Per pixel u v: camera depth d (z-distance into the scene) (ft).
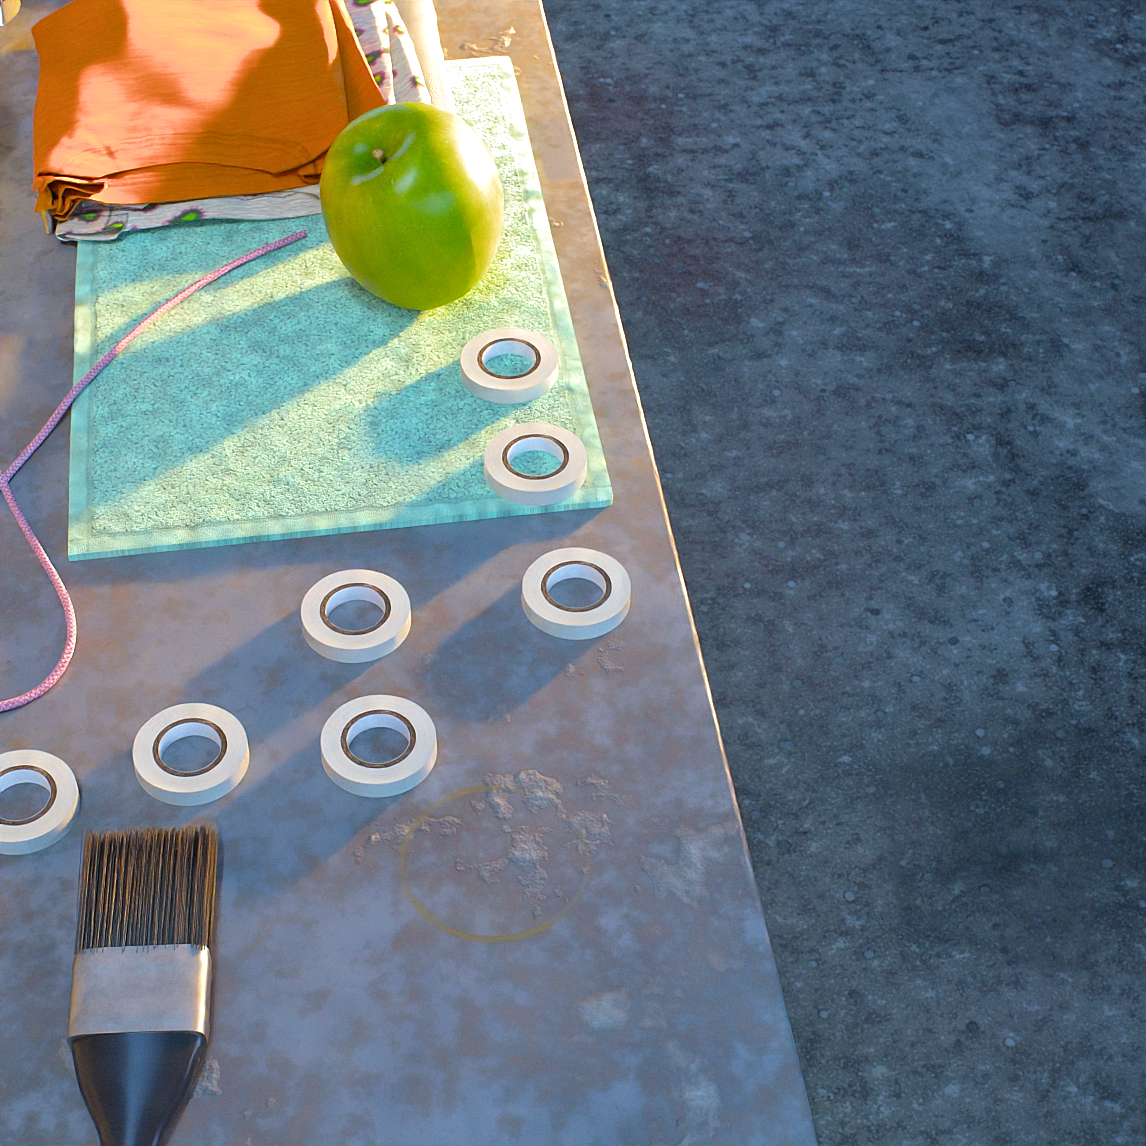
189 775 2.681
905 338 7.694
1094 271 8.005
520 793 2.703
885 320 7.766
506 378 3.211
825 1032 5.624
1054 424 7.373
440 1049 2.433
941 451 7.264
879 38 9.174
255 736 2.763
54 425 3.174
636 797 2.701
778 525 6.997
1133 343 7.701
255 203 3.550
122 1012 2.397
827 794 6.203
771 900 5.933
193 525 3.020
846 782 6.235
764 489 7.118
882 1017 5.658
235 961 2.514
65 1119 2.354
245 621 2.908
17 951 2.516
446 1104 2.381
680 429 7.325
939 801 6.187
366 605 2.932
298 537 3.023
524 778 2.721
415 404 3.209
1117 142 8.640
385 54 3.747
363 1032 2.448
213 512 3.039
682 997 2.488
